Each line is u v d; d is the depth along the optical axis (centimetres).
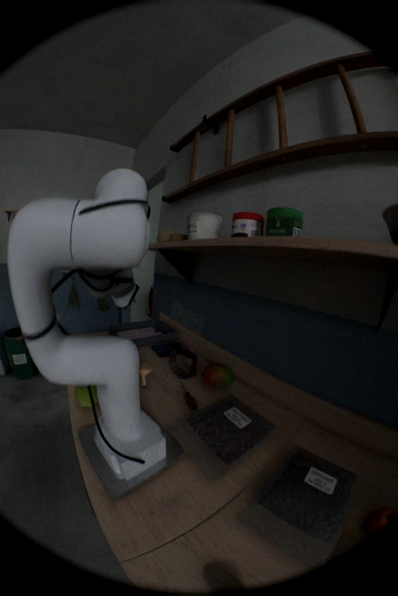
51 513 32.5
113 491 19.7
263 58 41.6
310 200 45.0
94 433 32.3
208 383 58.1
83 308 194.4
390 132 17.4
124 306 49.9
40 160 122.3
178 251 84.5
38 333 17.0
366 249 20.4
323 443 33.5
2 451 50.2
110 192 17.4
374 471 19.0
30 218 12.3
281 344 55.4
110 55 48.7
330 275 42.7
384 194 27.6
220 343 78.3
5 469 40.2
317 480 20.5
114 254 17.4
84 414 38.7
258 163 51.6
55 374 19.9
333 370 41.2
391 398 26.5
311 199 44.7
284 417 46.0
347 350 38.5
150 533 13.7
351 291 38.1
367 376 33.1
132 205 18.0
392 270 23.5
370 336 33.7
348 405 36.0
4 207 111.6
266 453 33.5
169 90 93.6
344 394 37.6
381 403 28.4
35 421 90.3
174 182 106.7
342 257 29.1
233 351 72.3
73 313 187.2
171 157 110.6
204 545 12.3
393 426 23.8
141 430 29.9
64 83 60.7
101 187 18.6
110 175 19.3
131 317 237.3
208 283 83.6
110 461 23.7
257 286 62.9
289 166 48.5
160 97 101.6
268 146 53.2
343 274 39.7
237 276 70.0
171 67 68.9
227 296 74.5
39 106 73.6
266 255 55.5
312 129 38.8
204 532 14.9
